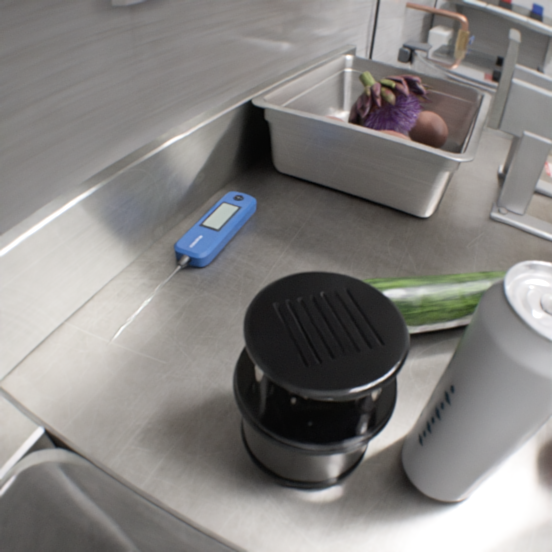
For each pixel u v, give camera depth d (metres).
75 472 0.279
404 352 0.222
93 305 0.385
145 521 0.265
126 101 0.372
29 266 0.310
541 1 1.260
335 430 0.235
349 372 0.211
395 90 0.603
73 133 0.332
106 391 0.321
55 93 0.298
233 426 0.309
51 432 0.293
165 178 0.429
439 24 1.542
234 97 0.513
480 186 0.601
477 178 0.619
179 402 0.320
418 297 0.354
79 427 0.296
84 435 0.292
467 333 0.212
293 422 0.237
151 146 0.405
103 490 0.267
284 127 0.520
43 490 0.289
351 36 0.810
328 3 0.659
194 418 0.312
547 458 0.294
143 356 0.349
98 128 0.355
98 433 0.295
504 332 0.181
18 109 0.274
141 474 0.276
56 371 0.330
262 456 0.270
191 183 0.475
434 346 0.376
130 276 0.417
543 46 1.381
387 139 0.454
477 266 0.463
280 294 0.247
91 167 0.367
